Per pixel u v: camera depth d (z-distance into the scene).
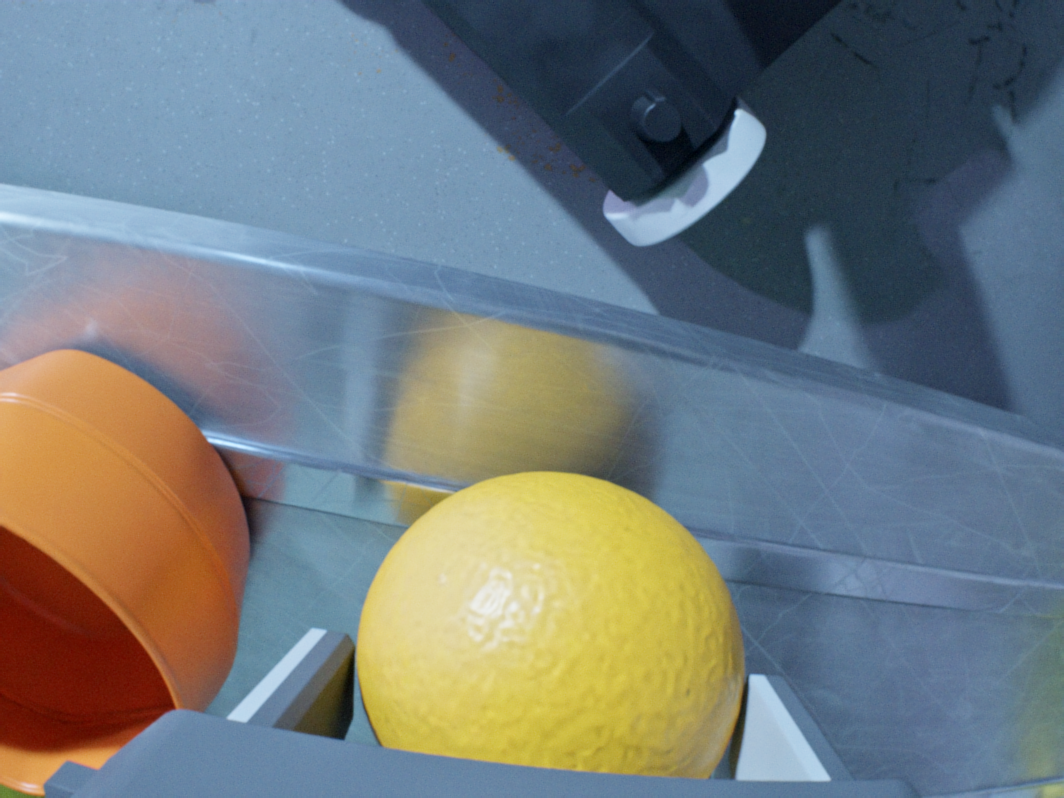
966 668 0.227
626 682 0.119
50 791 0.084
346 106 0.882
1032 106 0.898
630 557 0.129
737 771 0.141
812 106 0.903
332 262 0.168
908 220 0.971
